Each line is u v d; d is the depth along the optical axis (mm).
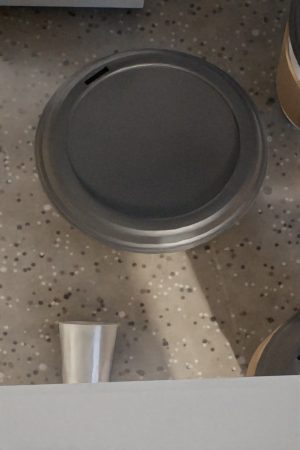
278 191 407
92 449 95
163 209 300
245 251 406
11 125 404
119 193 299
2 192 403
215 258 406
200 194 301
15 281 402
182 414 101
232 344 405
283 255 407
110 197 299
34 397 106
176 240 304
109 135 299
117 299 404
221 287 405
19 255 403
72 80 306
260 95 408
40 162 306
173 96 300
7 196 403
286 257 407
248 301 406
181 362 404
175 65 297
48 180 305
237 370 405
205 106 300
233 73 408
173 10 407
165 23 407
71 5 392
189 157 300
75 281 403
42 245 403
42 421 101
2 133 404
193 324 405
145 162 300
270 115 408
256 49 408
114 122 299
